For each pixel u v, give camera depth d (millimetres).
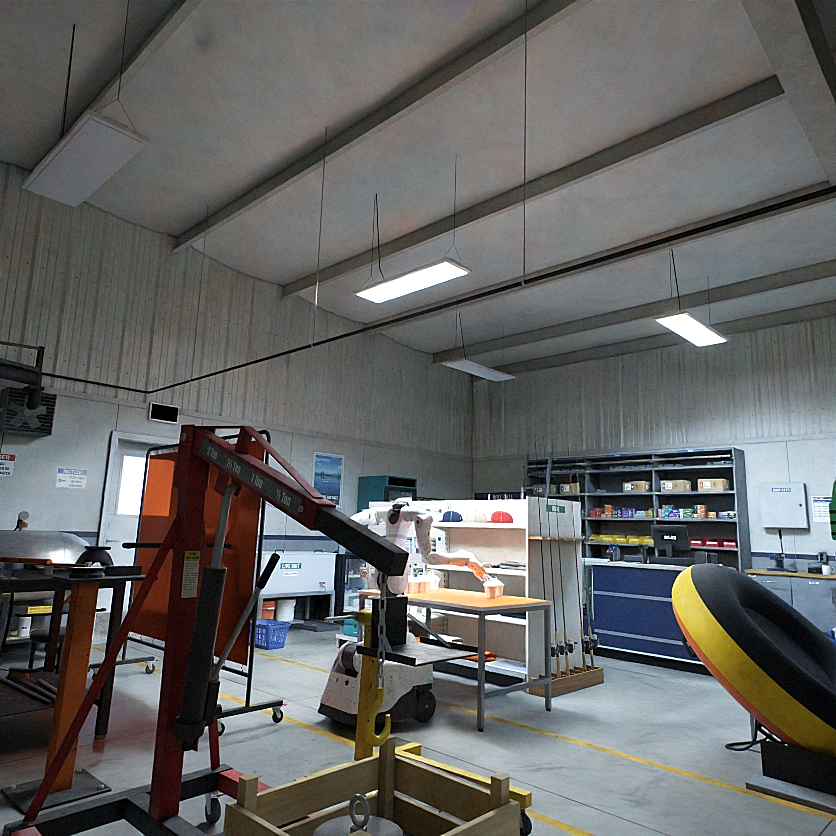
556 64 4474
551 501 5389
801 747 3237
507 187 5970
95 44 4732
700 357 8665
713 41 4184
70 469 6432
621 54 4335
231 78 4870
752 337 8227
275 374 8328
